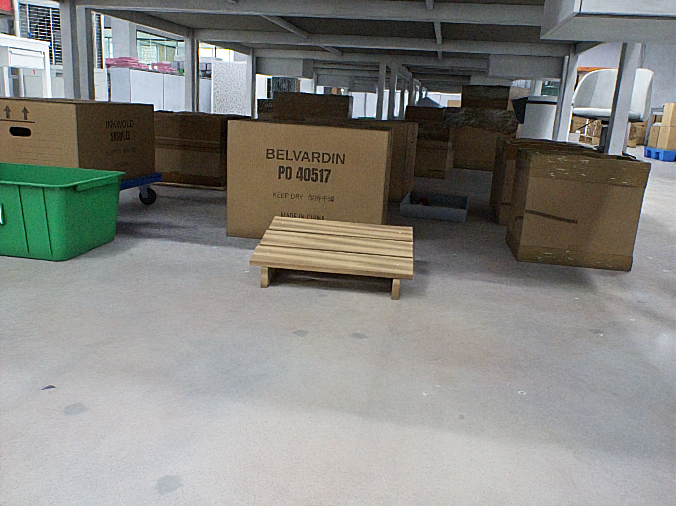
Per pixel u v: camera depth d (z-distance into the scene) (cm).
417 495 73.5
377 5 230.6
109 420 85.9
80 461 76.1
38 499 68.6
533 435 89.0
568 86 334.4
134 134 230.7
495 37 321.0
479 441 86.4
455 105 1480.8
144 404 90.9
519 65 350.1
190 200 268.5
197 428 85.3
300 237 161.0
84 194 165.7
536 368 112.7
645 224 279.8
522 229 191.2
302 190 195.9
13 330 115.2
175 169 304.5
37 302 130.8
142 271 158.1
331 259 150.7
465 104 544.6
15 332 114.3
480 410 95.5
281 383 100.4
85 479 72.6
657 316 147.4
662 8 114.1
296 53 478.7
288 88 2042.8
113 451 78.6
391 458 80.9
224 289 147.5
